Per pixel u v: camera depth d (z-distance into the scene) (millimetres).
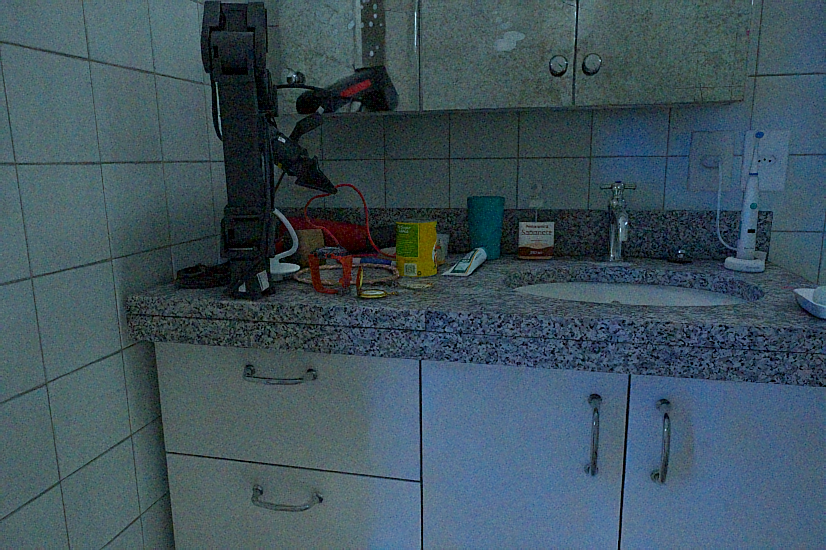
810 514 823
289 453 1002
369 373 938
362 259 1211
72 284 882
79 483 909
